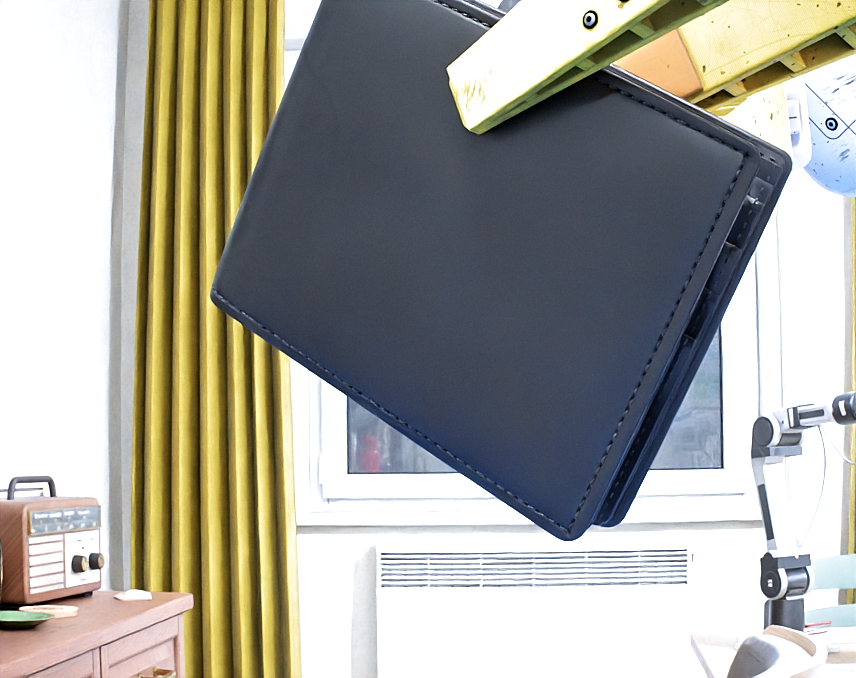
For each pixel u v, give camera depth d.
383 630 3.755
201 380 3.764
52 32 3.409
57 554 2.530
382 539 3.784
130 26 4.029
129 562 3.918
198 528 3.768
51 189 3.419
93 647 2.170
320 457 3.939
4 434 3.097
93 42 3.723
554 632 3.717
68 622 2.269
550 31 0.278
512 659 3.721
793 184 3.838
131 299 3.970
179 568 3.696
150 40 3.849
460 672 3.729
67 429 3.509
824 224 3.824
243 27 3.835
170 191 3.822
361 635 3.851
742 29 0.297
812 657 1.376
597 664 3.702
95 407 3.729
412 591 3.756
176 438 3.735
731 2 0.299
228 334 3.779
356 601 3.858
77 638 2.102
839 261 3.813
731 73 0.297
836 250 3.816
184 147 3.791
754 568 3.775
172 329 3.810
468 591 3.744
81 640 2.115
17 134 3.192
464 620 3.739
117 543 3.874
